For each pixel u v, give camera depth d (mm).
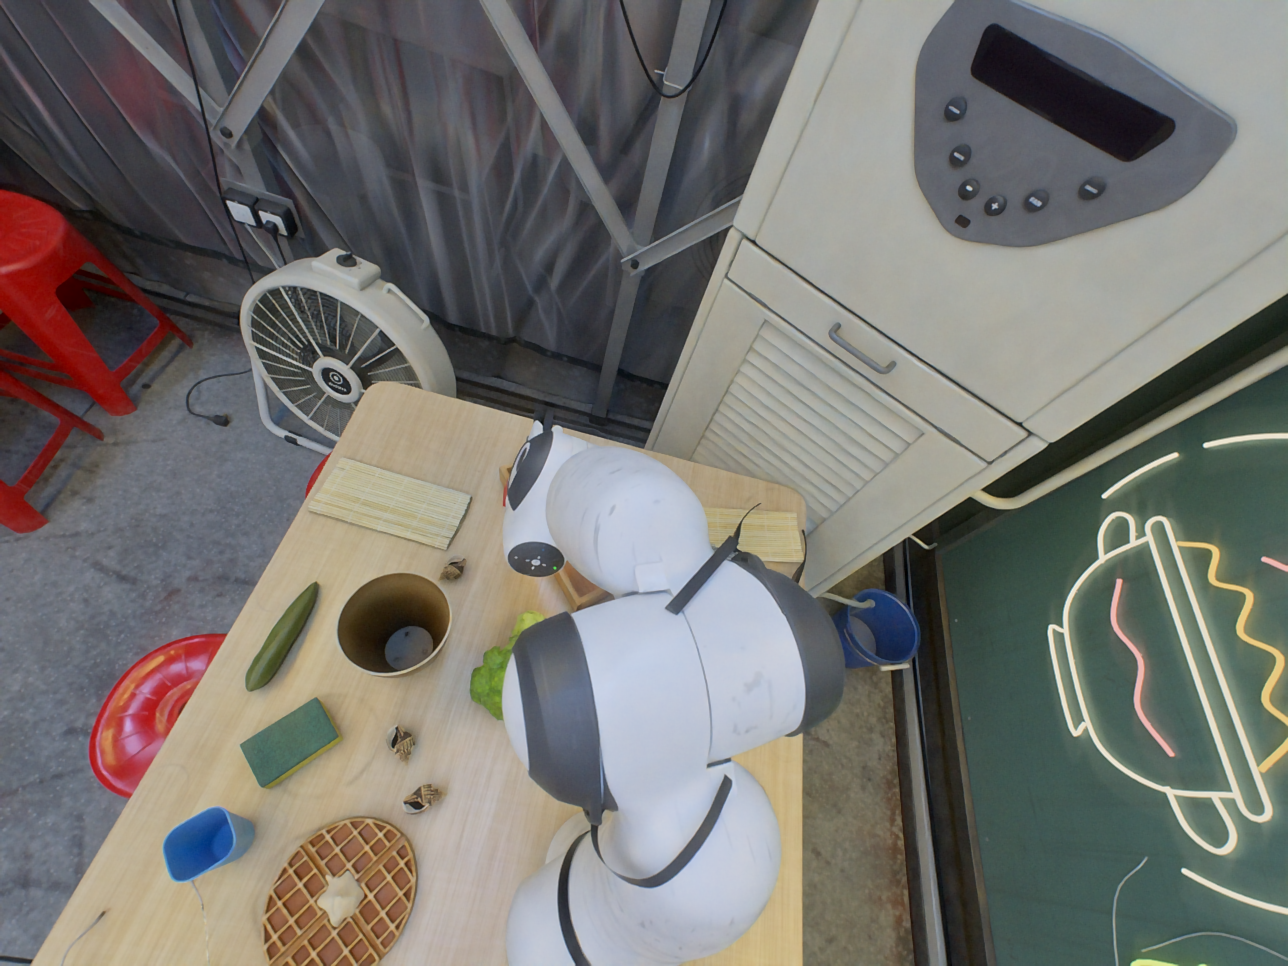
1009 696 1471
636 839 347
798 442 1209
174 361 1944
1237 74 579
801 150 852
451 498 1074
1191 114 605
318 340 1627
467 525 1066
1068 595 1381
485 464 1133
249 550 1706
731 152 1892
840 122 800
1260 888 952
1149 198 658
